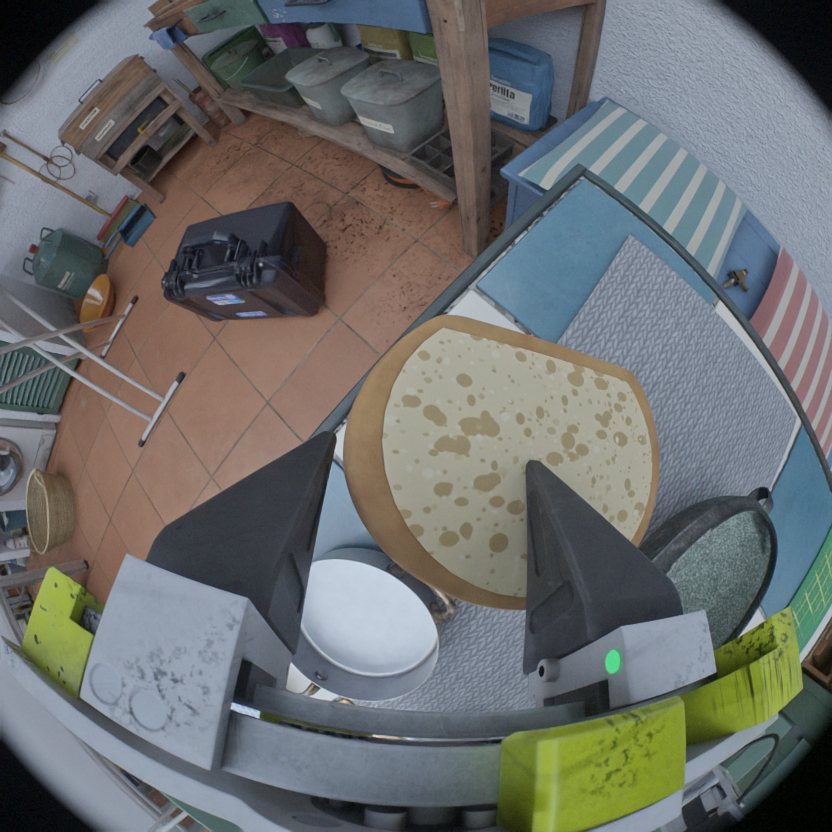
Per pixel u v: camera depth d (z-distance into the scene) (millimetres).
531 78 527
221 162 1210
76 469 1260
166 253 1213
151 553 52
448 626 240
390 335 1014
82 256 1097
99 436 1224
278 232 768
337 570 256
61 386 1218
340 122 811
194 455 1107
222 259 788
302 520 72
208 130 1269
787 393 202
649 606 55
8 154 383
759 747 167
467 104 411
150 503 1140
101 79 543
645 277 230
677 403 222
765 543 145
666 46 263
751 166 361
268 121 1188
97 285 1218
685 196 406
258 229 781
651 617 54
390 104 581
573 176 247
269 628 52
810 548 177
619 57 390
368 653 248
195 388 1122
